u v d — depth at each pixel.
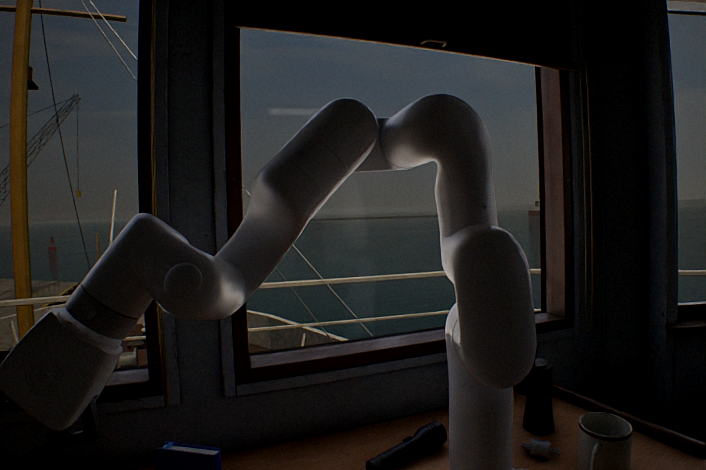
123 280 0.407
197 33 0.694
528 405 0.769
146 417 0.670
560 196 1.002
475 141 0.512
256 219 0.510
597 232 1.042
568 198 0.996
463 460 0.551
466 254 0.469
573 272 1.004
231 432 0.722
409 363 0.841
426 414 0.850
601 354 1.056
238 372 0.721
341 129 0.469
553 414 0.823
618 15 1.035
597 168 1.040
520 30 0.912
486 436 0.537
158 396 0.670
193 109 0.695
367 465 0.644
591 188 0.950
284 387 0.748
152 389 0.669
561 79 0.986
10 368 0.375
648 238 1.047
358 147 0.483
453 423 0.567
